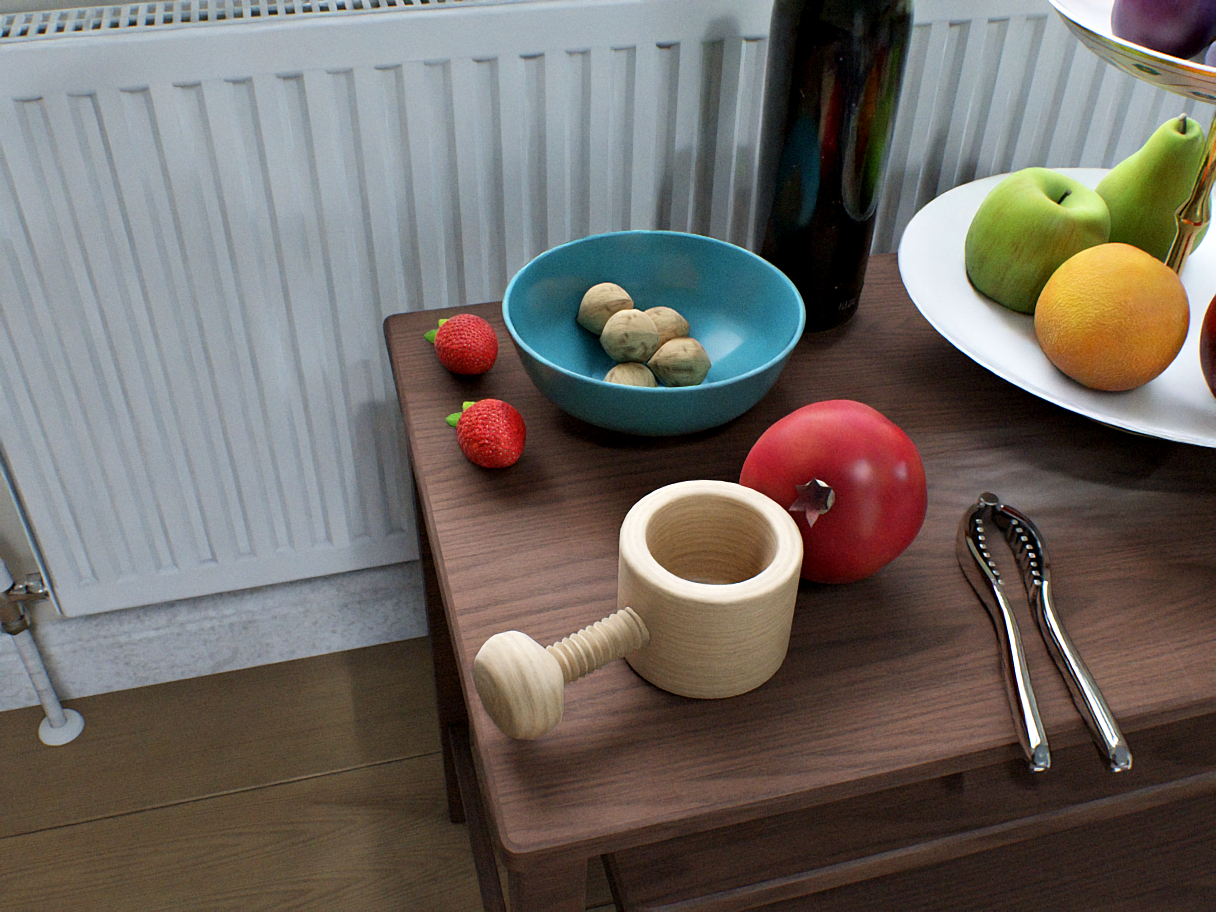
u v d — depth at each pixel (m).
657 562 0.536
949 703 0.513
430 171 0.857
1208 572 0.578
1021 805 0.550
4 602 1.010
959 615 0.554
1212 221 0.751
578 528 0.596
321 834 1.049
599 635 0.489
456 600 0.556
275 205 0.842
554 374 0.600
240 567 1.039
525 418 0.666
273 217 0.850
